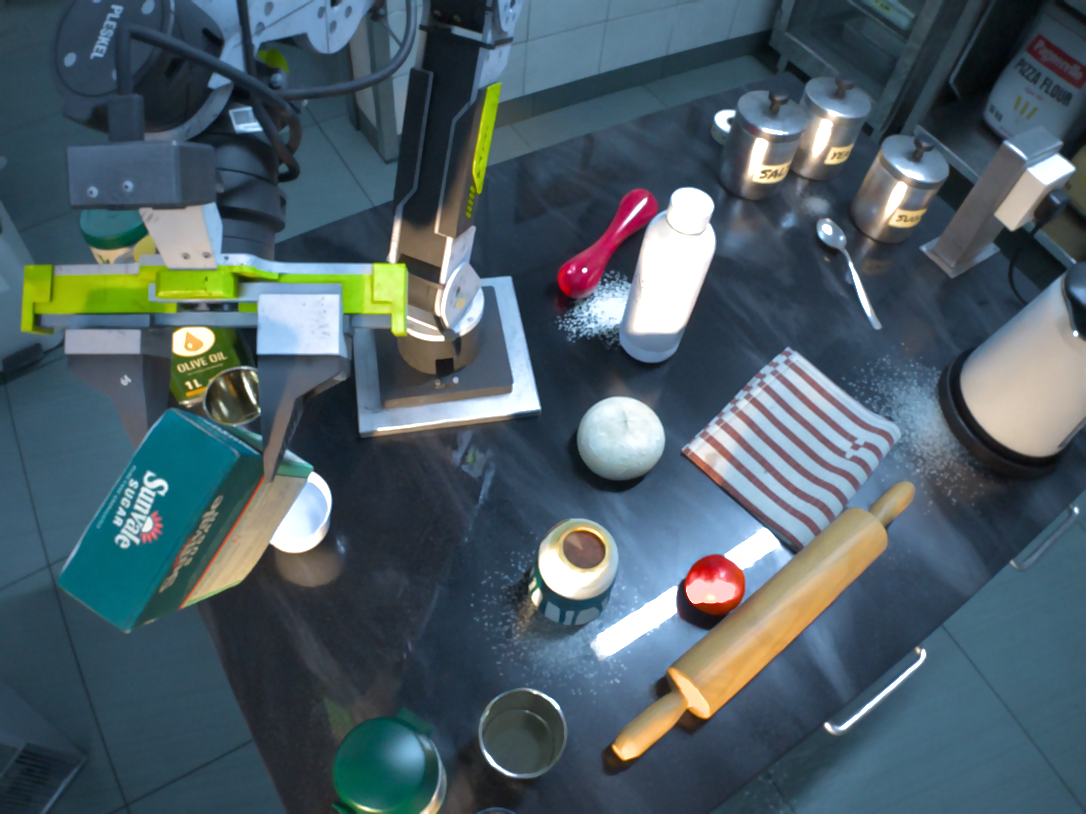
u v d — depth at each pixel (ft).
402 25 6.281
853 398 2.791
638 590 2.324
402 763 1.446
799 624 2.143
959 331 3.031
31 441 5.497
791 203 3.368
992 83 8.428
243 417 2.542
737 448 2.607
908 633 2.301
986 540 2.502
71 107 0.858
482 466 2.517
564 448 2.578
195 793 4.304
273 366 1.083
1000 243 7.659
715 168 3.455
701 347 2.864
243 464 1.031
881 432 2.648
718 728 2.109
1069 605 5.407
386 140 7.206
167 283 1.021
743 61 9.079
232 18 0.962
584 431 2.465
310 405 2.592
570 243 3.107
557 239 3.114
